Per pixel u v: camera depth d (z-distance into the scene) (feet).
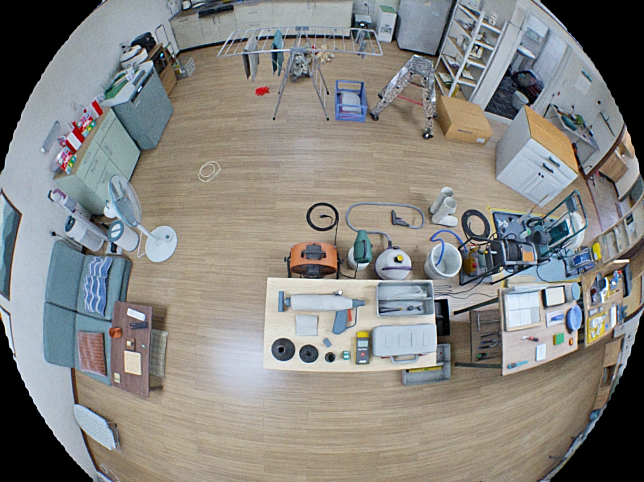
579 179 9.029
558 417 5.160
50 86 3.127
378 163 8.374
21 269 3.549
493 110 9.990
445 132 8.852
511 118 9.944
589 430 3.437
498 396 5.816
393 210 7.678
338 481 5.060
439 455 5.265
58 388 4.186
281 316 4.175
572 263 7.334
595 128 7.003
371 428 5.658
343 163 8.325
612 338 5.868
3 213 2.354
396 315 4.199
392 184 8.104
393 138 8.805
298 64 9.161
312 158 8.366
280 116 9.051
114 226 6.420
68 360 4.868
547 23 3.508
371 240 7.430
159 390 5.736
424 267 7.107
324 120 9.005
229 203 7.738
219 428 5.511
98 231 6.429
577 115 7.113
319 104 9.324
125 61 6.438
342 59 10.631
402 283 4.287
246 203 7.746
